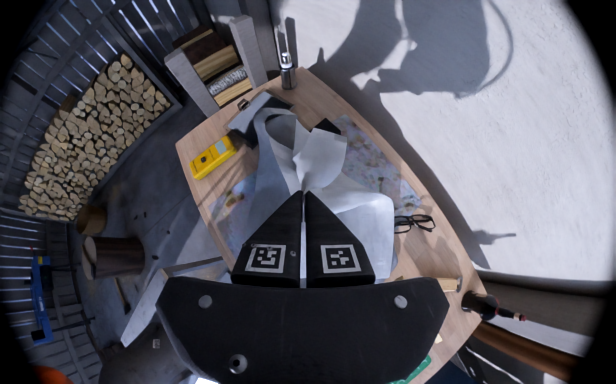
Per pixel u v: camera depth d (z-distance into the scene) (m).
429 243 0.309
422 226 0.312
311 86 0.428
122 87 0.825
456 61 0.177
